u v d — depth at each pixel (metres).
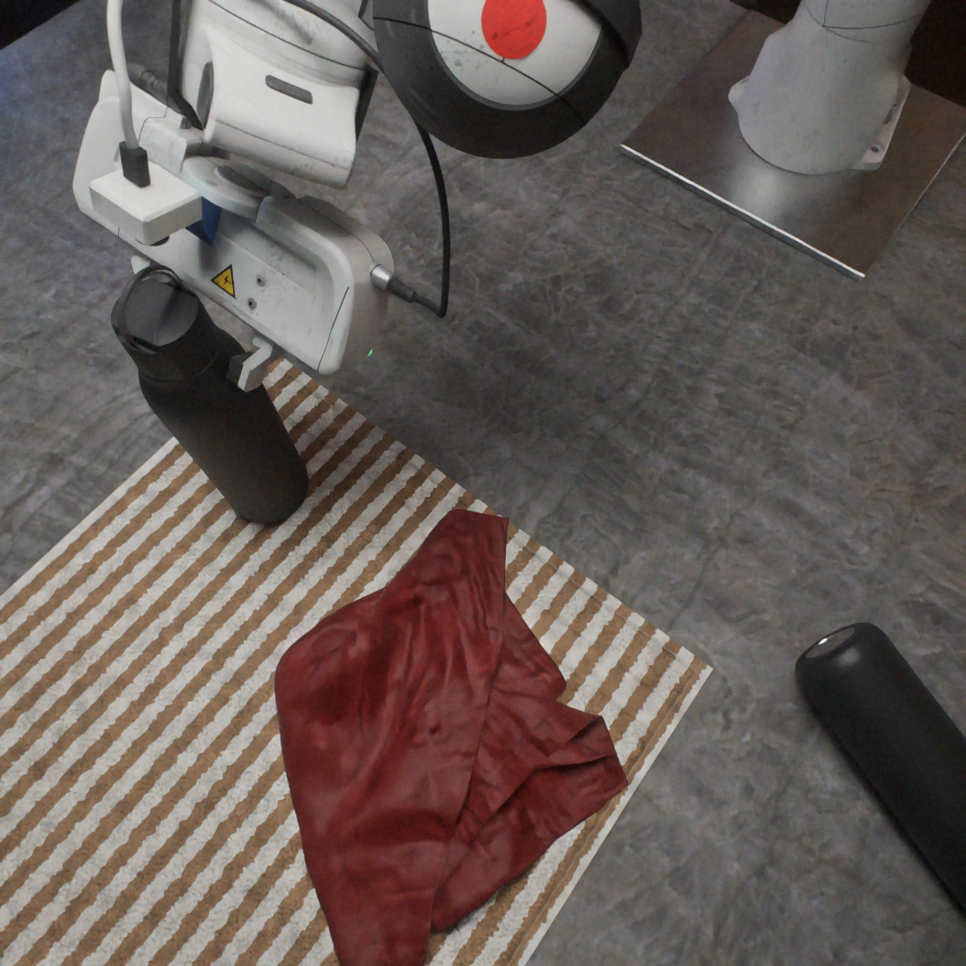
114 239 0.762
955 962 0.506
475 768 0.528
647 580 0.617
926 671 0.588
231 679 0.575
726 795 0.549
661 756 0.559
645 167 0.812
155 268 0.393
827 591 0.614
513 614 0.597
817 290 0.744
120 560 0.614
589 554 0.625
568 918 0.515
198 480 0.645
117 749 0.553
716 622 0.602
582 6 0.258
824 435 0.675
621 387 0.694
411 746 0.531
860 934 0.513
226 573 0.611
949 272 0.756
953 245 0.770
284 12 0.323
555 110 0.282
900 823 0.542
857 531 0.637
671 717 0.567
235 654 0.583
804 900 0.521
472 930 0.507
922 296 0.742
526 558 0.619
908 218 0.785
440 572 0.602
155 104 0.401
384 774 0.526
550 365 0.704
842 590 0.615
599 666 0.583
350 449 0.660
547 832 0.531
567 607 0.602
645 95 0.859
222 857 0.524
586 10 0.260
